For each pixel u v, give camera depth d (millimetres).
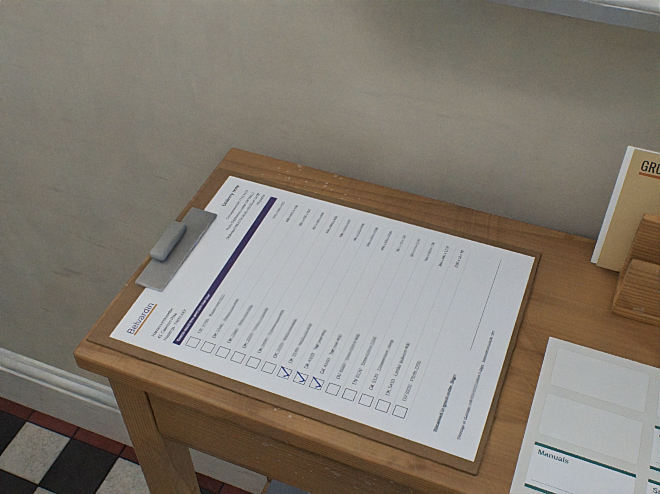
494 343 611
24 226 1092
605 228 642
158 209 948
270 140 796
